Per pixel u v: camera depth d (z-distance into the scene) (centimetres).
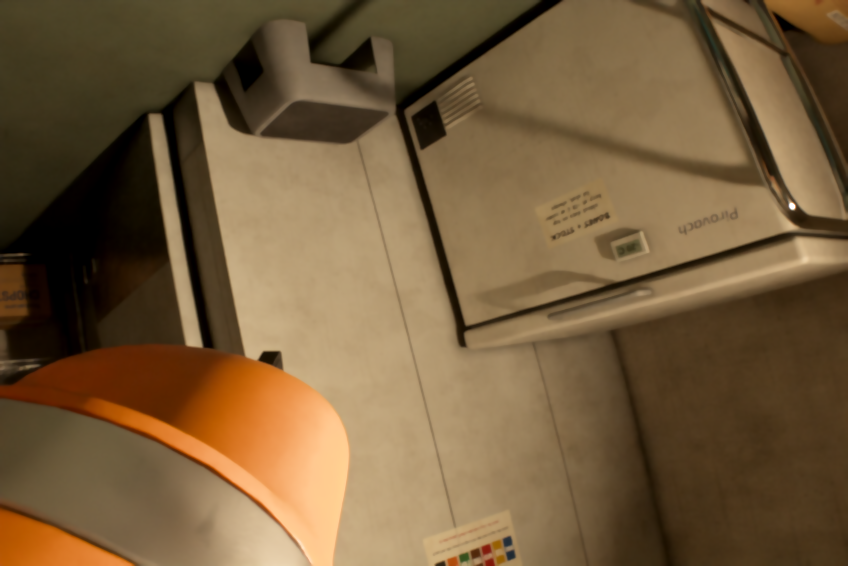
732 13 127.0
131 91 160.1
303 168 170.4
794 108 128.0
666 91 122.9
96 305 227.5
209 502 7.2
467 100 168.2
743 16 131.1
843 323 155.5
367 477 153.1
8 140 171.8
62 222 245.2
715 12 82.3
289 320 155.0
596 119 137.5
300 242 163.0
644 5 123.6
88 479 6.5
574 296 149.1
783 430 170.3
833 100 151.2
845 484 155.3
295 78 140.4
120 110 168.8
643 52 125.7
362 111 152.6
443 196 179.6
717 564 186.8
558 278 150.4
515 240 160.2
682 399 197.3
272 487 9.1
